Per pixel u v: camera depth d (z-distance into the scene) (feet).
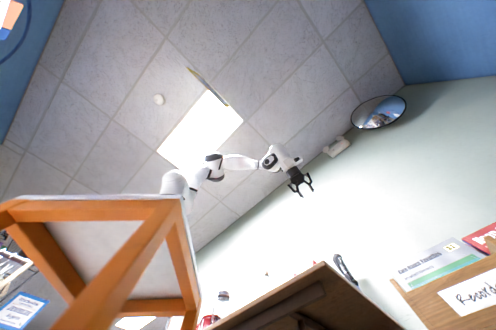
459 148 3.311
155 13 4.952
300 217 5.246
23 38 4.686
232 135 6.580
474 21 3.449
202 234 8.805
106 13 4.919
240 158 3.243
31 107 5.941
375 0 4.704
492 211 2.427
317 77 5.803
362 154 5.168
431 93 4.832
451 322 1.458
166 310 1.575
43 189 7.372
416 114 4.701
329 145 6.879
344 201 4.446
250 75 5.717
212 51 5.394
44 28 4.883
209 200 7.889
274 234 5.591
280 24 5.149
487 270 1.507
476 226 2.439
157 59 5.443
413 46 4.787
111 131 6.387
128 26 5.062
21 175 7.055
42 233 1.211
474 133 3.300
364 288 2.886
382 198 3.749
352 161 5.277
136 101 5.960
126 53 5.348
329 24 5.187
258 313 1.870
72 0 4.777
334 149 6.095
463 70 4.234
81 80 5.633
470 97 3.879
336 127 6.575
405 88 5.868
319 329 1.935
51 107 5.964
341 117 6.414
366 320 2.025
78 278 1.469
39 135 6.371
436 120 4.111
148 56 5.401
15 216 1.049
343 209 4.296
